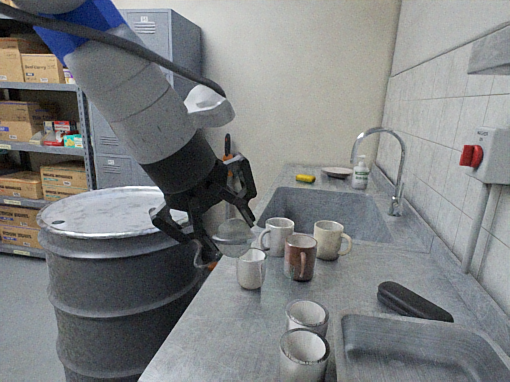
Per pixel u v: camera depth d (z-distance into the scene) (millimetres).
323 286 762
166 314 1226
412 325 551
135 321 1157
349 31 2014
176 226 398
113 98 264
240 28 2139
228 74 2238
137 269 1106
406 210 1253
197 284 1400
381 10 1949
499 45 206
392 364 538
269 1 2059
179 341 567
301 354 507
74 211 1292
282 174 1958
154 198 1508
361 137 1235
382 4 1939
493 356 493
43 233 1122
